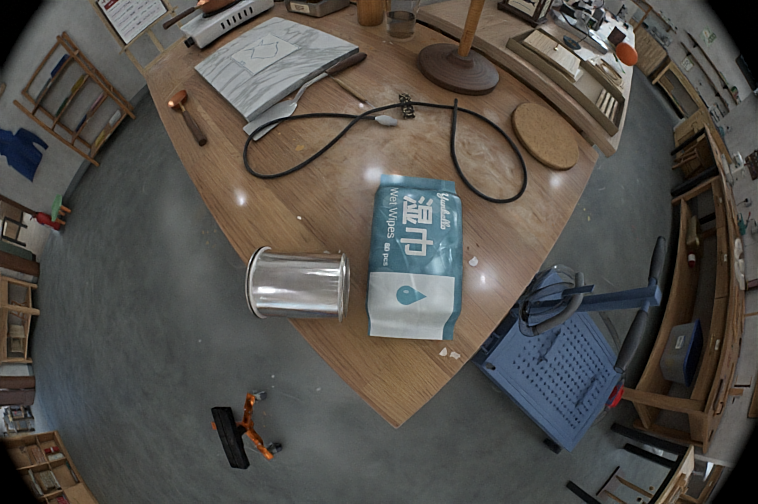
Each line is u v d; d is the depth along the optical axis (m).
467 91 0.365
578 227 1.135
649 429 0.641
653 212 1.169
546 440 0.839
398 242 0.262
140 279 1.089
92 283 1.079
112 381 0.925
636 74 1.757
